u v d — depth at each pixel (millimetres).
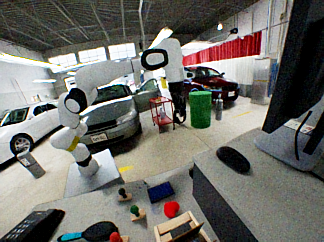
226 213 219
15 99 4997
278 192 185
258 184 214
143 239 304
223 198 224
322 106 469
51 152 2536
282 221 141
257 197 189
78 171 740
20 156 1451
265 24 5259
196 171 348
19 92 5298
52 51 7712
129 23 7101
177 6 5711
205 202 324
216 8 6088
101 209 409
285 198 171
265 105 3718
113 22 6452
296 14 124
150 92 3776
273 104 201
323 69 155
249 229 155
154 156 2079
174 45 382
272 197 180
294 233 123
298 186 183
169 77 445
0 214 1041
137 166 1871
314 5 113
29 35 5064
